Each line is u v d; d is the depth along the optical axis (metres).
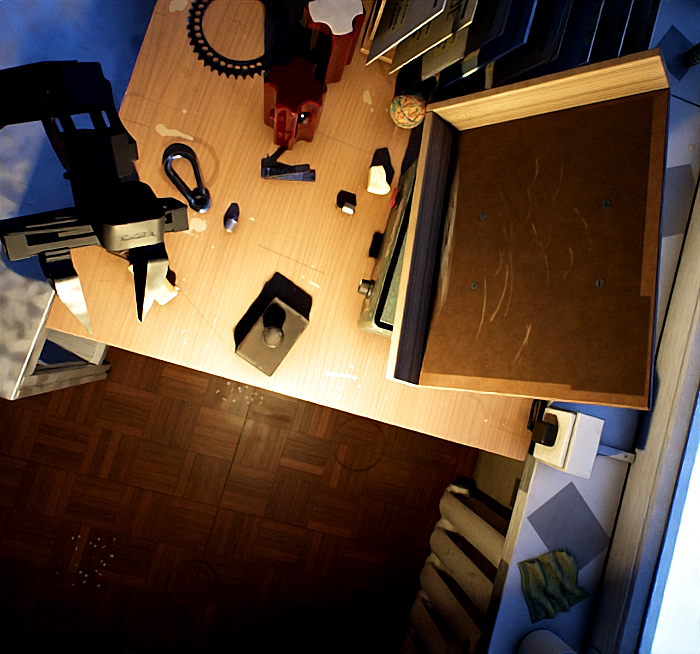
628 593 0.907
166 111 0.874
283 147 0.903
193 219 0.875
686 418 0.922
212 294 0.875
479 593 1.134
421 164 0.714
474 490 1.646
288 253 0.898
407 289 0.682
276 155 0.901
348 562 1.610
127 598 1.504
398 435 1.650
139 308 0.560
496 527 1.326
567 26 0.808
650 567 0.901
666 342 0.990
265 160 0.898
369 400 0.911
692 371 0.931
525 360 0.629
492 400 0.947
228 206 0.885
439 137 0.738
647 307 0.569
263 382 0.883
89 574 1.491
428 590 1.377
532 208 0.670
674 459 0.917
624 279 0.588
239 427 1.573
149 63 0.873
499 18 0.752
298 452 1.598
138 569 1.512
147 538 1.519
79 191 0.470
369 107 0.931
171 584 1.525
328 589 1.597
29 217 0.485
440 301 0.713
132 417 1.525
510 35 0.782
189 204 0.866
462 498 1.498
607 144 0.635
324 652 1.588
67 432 1.496
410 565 1.640
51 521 1.480
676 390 0.938
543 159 0.677
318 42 0.819
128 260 0.853
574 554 0.961
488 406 0.945
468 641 1.117
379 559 1.625
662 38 1.032
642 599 0.896
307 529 1.594
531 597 0.939
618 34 0.771
